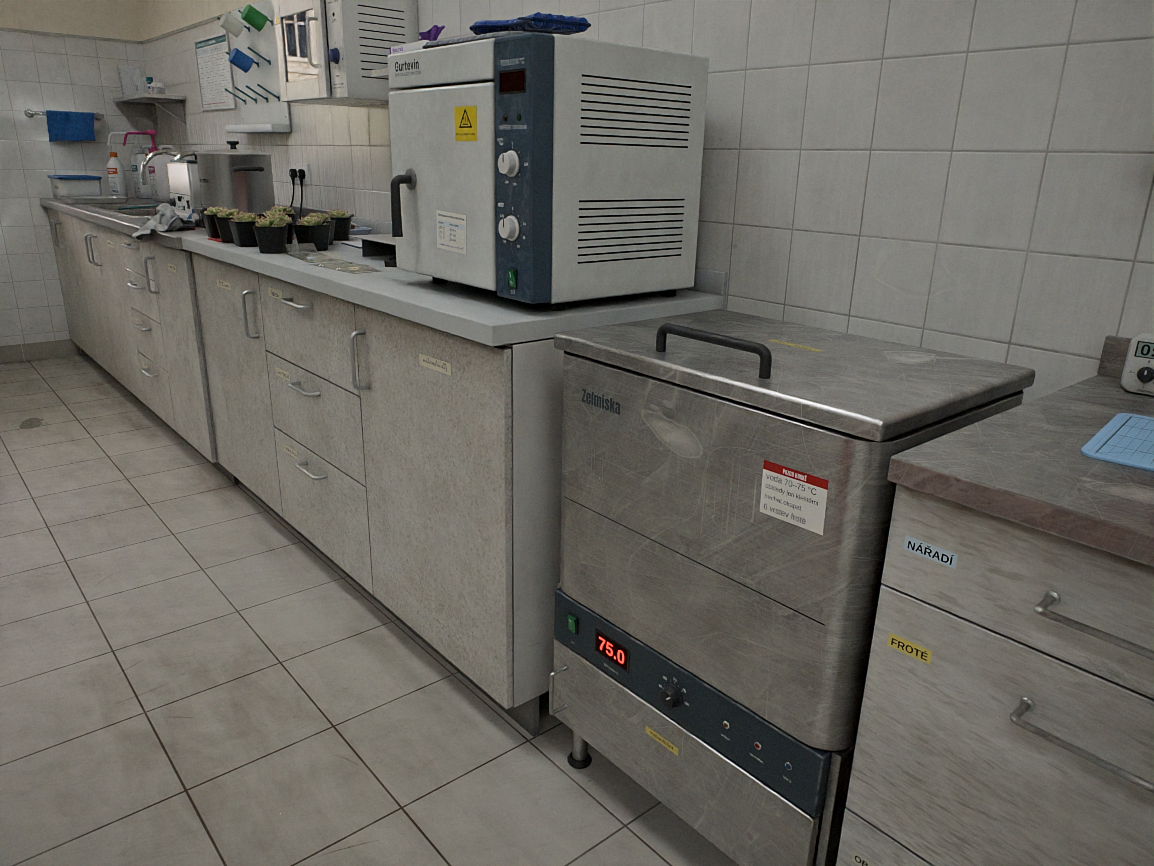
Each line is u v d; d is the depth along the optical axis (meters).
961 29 1.309
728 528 1.165
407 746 1.703
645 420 1.254
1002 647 0.835
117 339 3.782
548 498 1.584
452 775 1.626
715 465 1.161
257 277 2.283
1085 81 1.193
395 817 1.520
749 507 1.127
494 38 1.415
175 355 3.044
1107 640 0.719
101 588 2.285
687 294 1.767
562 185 1.442
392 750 1.691
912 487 0.857
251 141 3.687
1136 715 0.750
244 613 2.178
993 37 1.276
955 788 0.907
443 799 1.565
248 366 2.489
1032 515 0.768
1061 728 0.805
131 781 1.591
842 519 1.017
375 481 1.940
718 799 1.293
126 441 3.436
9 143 4.383
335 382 2.009
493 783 1.608
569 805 1.558
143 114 4.750
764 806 1.217
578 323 1.516
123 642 2.037
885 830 0.992
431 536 1.772
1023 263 1.305
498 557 1.573
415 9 2.464
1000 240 1.325
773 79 1.587
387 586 2.005
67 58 4.451
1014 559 0.808
